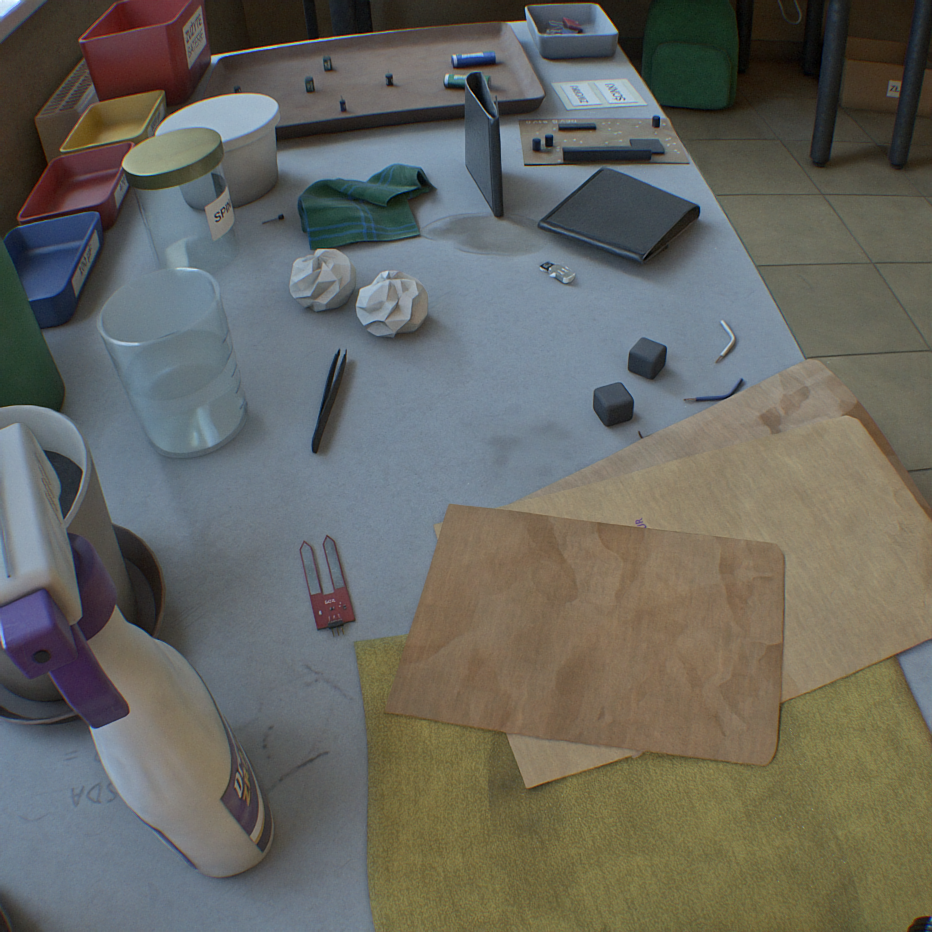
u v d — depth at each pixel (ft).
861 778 1.224
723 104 8.214
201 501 1.702
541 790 1.265
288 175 2.604
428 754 1.315
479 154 2.342
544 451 1.745
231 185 2.421
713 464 1.676
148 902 1.150
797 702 1.331
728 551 1.532
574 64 3.129
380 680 1.409
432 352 1.970
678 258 2.183
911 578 1.465
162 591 1.478
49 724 1.345
